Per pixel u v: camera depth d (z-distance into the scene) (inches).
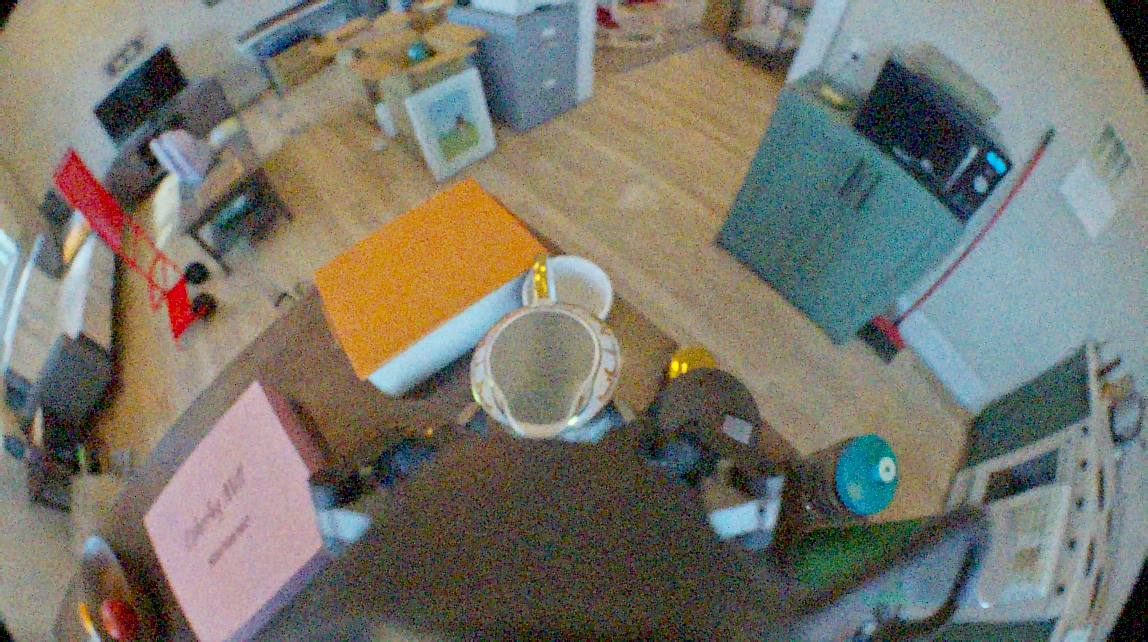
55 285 42.54
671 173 76.79
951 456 46.34
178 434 15.50
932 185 29.09
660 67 102.62
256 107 103.69
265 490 12.34
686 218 70.59
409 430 5.45
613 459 2.22
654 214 70.85
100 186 32.03
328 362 18.12
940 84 22.97
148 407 49.90
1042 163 18.97
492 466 2.00
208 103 84.61
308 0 86.13
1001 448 34.87
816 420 51.90
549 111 83.73
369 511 3.51
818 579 10.75
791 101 37.88
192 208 52.91
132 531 11.80
